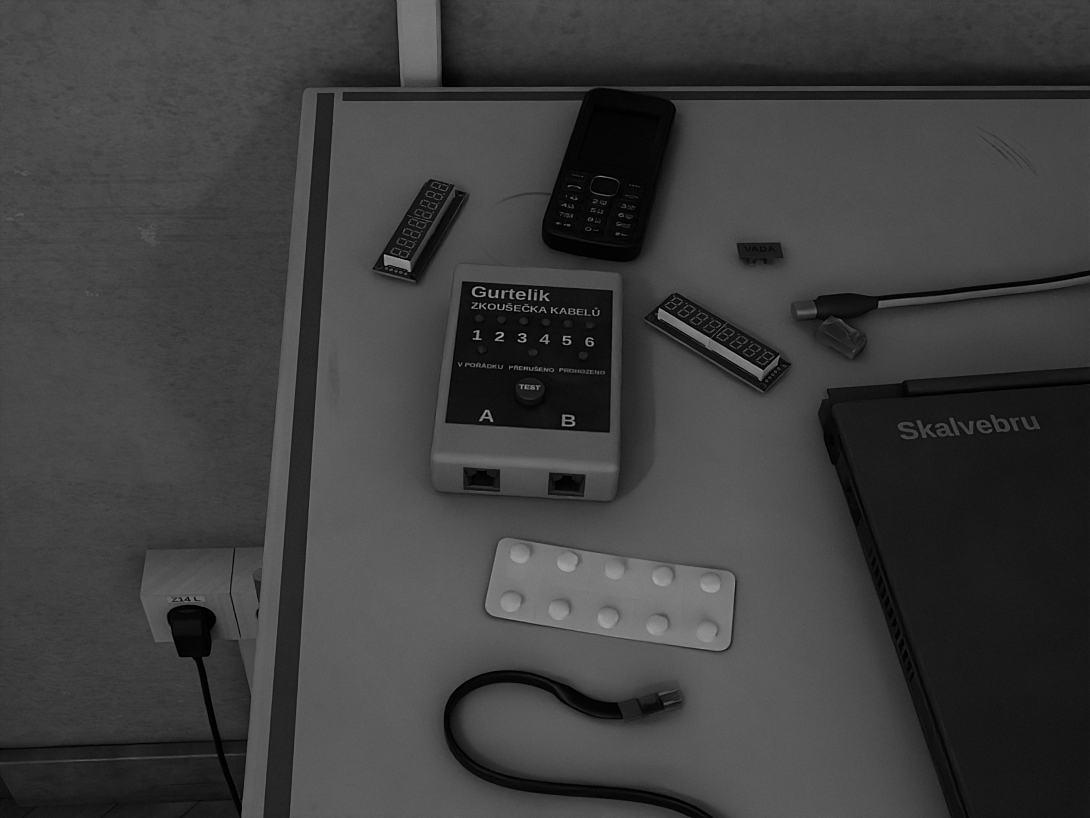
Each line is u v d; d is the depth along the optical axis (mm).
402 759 525
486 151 755
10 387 1010
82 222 897
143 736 1414
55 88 818
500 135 764
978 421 617
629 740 534
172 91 825
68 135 844
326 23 797
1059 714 525
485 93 787
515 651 557
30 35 790
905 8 813
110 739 1414
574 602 572
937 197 747
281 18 792
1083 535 580
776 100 795
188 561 1166
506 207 727
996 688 531
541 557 585
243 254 926
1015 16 822
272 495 602
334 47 809
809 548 596
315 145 752
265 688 541
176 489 1112
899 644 559
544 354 624
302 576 575
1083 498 592
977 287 694
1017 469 601
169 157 862
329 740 529
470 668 551
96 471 1089
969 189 753
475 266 658
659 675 553
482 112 776
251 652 1272
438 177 739
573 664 554
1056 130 789
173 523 1146
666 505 607
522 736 533
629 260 700
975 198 748
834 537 600
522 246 708
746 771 528
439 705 540
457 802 515
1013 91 811
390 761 524
